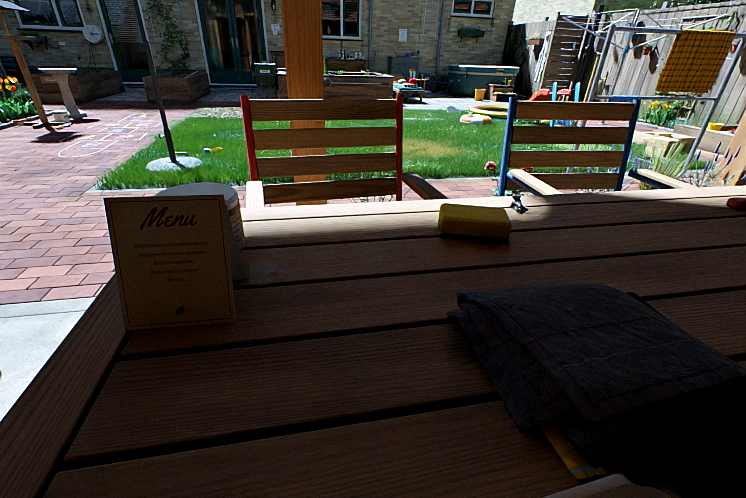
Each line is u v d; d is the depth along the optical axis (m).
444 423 0.278
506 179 1.303
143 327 0.358
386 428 0.272
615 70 7.340
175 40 9.317
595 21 7.537
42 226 2.210
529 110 1.231
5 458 0.244
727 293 0.447
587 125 6.248
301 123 1.231
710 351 0.286
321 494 0.231
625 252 0.535
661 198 0.752
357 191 1.194
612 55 7.384
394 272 0.467
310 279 0.447
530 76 9.943
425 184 1.043
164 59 9.475
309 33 1.111
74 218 2.326
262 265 0.471
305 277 0.450
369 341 0.354
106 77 7.677
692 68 3.091
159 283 0.353
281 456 0.251
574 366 0.269
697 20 5.814
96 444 0.255
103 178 3.027
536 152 1.281
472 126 5.442
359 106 1.113
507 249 0.532
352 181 1.178
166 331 0.357
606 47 2.864
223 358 0.329
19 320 1.464
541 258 0.511
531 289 0.375
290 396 0.295
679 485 0.208
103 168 3.270
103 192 2.744
